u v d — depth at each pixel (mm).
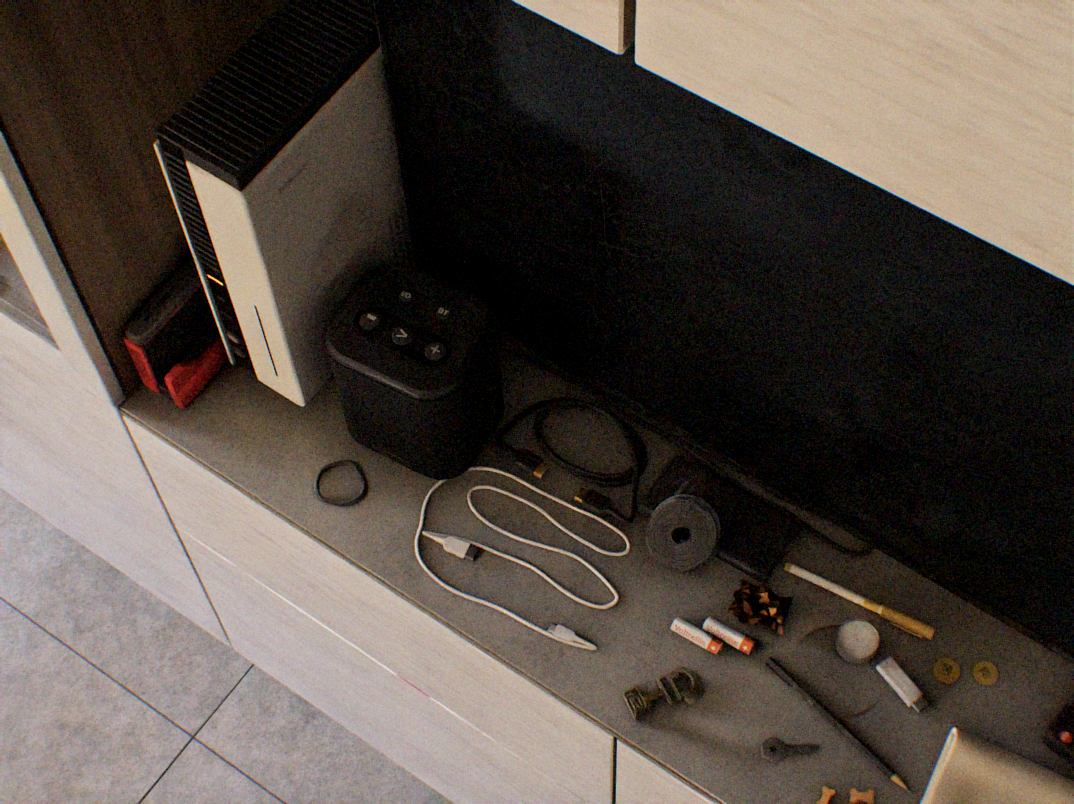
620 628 1605
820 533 1641
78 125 1462
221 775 2334
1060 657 1575
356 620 1796
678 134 1287
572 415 1720
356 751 2344
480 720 1797
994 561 1478
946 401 1338
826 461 1524
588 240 1486
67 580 2487
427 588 1632
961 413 1338
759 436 1564
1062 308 1169
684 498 1630
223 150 1408
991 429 1330
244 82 1443
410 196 1624
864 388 1396
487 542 1654
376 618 1743
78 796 2325
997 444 1340
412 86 1470
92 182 1518
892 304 1285
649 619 1608
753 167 1262
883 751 1537
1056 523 1374
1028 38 618
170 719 2377
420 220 1650
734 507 1645
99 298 1617
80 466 2029
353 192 1565
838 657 1583
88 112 1464
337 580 1724
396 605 1663
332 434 1719
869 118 704
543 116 1381
